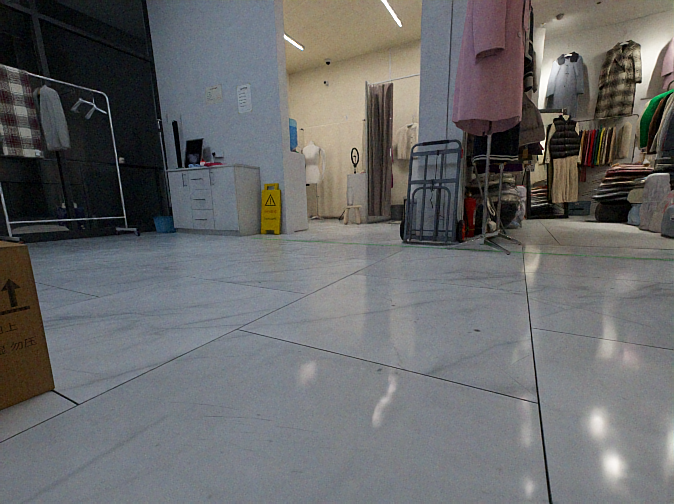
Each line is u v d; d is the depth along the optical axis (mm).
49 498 441
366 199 5036
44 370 679
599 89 5769
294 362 777
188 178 3820
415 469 467
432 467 470
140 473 473
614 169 4320
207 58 3902
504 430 541
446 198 2838
